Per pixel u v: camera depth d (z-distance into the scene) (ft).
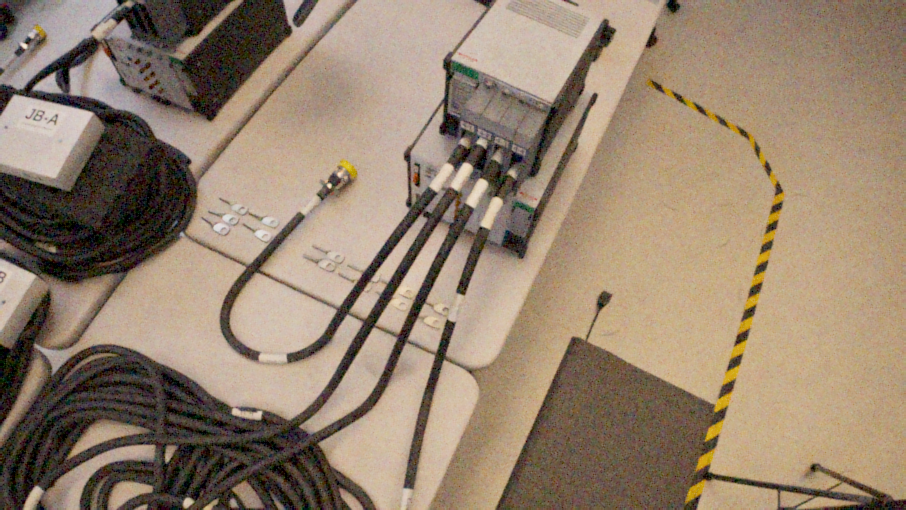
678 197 7.044
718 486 5.715
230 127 3.763
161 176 3.251
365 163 3.769
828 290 6.825
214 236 3.434
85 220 2.691
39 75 2.842
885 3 9.766
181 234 6.020
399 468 3.059
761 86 8.087
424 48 4.236
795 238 7.059
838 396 6.284
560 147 3.286
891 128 8.224
